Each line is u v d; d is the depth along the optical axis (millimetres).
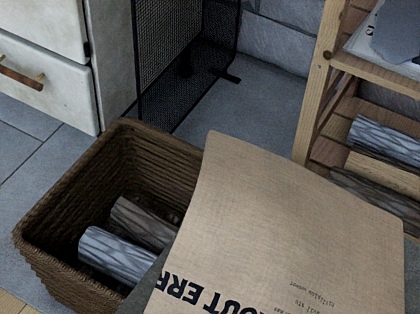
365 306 523
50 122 1811
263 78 1966
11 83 1576
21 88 1567
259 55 2002
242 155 543
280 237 493
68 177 1361
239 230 490
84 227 1500
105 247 1390
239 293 491
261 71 1987
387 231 585
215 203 494
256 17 1905
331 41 1254
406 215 1509
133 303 540
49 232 1374
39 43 1393
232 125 1831
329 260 517
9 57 1497
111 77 1475
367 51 1277
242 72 1980
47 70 1450
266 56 1982
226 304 492
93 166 1447
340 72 1535
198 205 491
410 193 1581
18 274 1492
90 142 1768
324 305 504
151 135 1472
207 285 493
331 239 529
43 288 1471
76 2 1240
